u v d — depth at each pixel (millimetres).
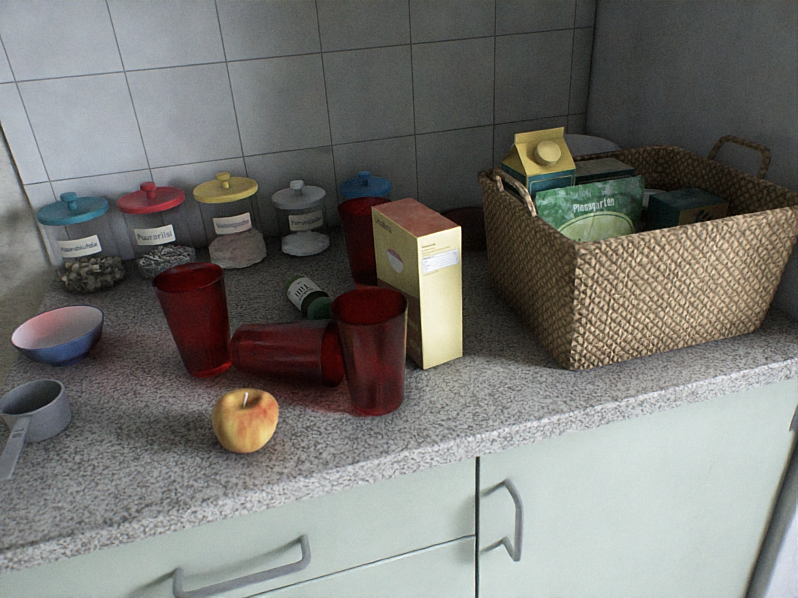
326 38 995
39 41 892
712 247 674
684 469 786
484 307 861
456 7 1027
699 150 912
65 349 755
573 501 755
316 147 1070
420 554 723
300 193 1024
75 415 701
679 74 923
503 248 818
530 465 705
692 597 937
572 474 732
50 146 958
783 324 782
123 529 565
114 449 647
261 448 636
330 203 1122
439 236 668
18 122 931
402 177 1137
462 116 1115
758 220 665
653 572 876
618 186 773
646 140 1025
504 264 827
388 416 669
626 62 1039
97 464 629
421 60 1051
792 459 847
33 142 949
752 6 777
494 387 703
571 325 686
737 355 730
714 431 768
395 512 680
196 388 733
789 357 721
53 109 936
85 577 604
